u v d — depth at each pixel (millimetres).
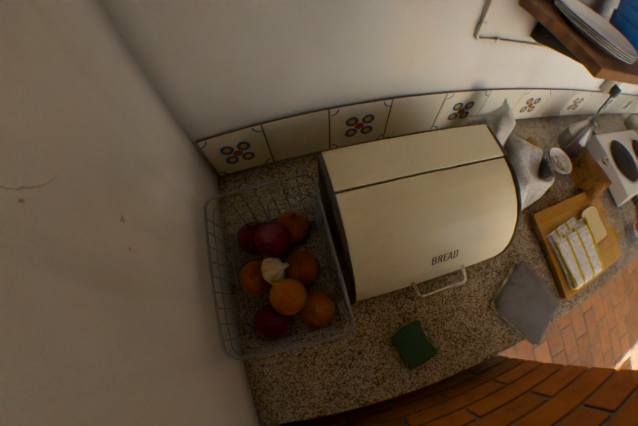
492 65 490
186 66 356
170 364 262
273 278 485
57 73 152
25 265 113
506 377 445
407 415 464
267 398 470
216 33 321
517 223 458
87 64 197
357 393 470
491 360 588
